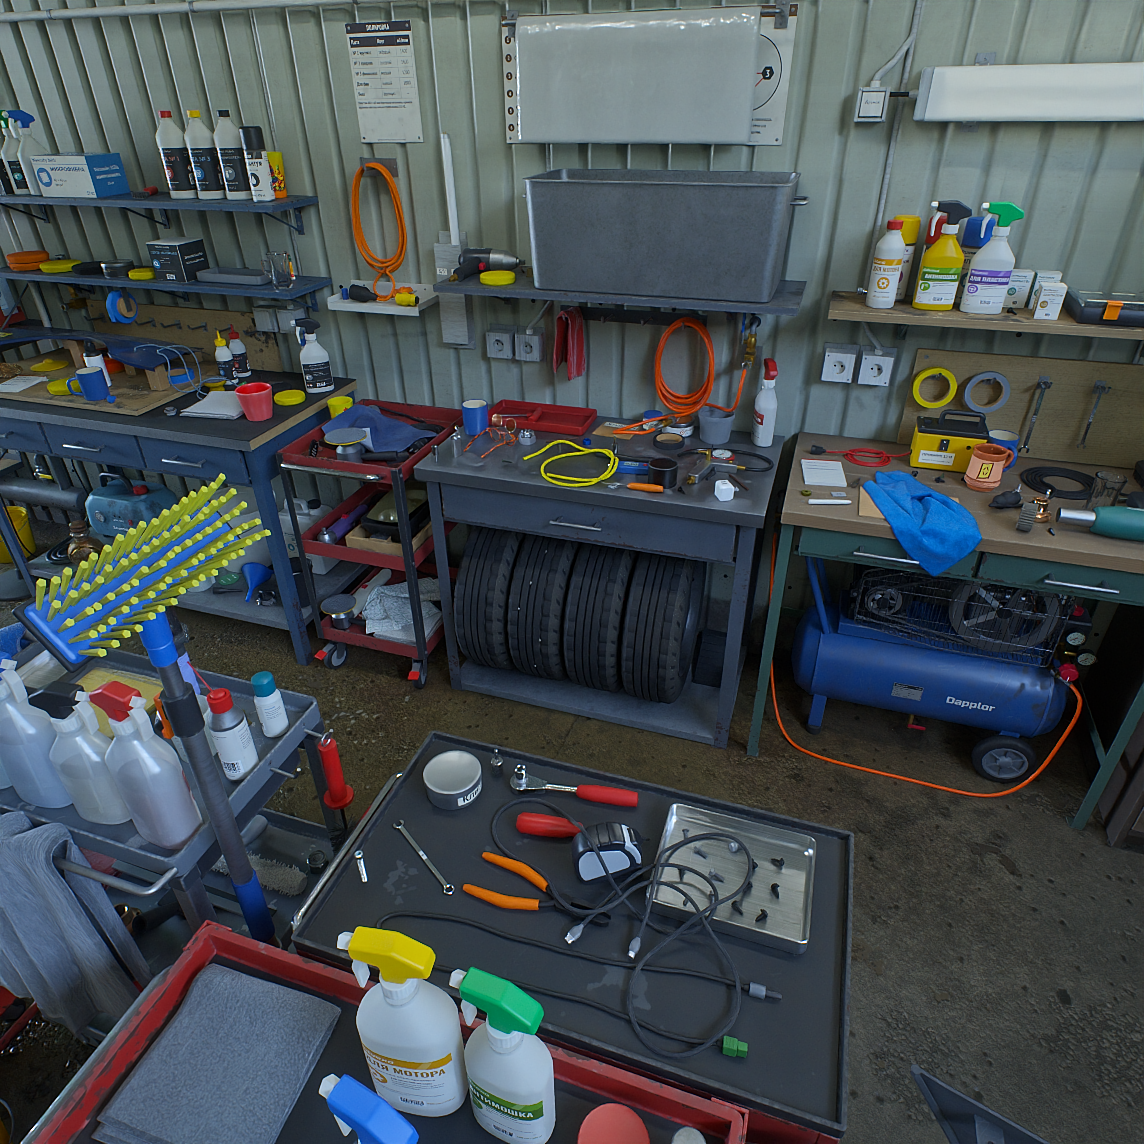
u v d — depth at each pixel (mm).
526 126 2072
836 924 1007
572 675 2421
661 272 1950
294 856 1511
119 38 2415
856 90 1885
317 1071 887
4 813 1138
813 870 1042
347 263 2558
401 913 1023
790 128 1965
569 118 2025
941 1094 696
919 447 2079
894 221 1842
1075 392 2045
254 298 2745
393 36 2152
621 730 2505
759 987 923
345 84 2265
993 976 1801
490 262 2224
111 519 3159
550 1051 867
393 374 2720
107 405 2509
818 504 1942
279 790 2309
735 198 1803
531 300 2417
